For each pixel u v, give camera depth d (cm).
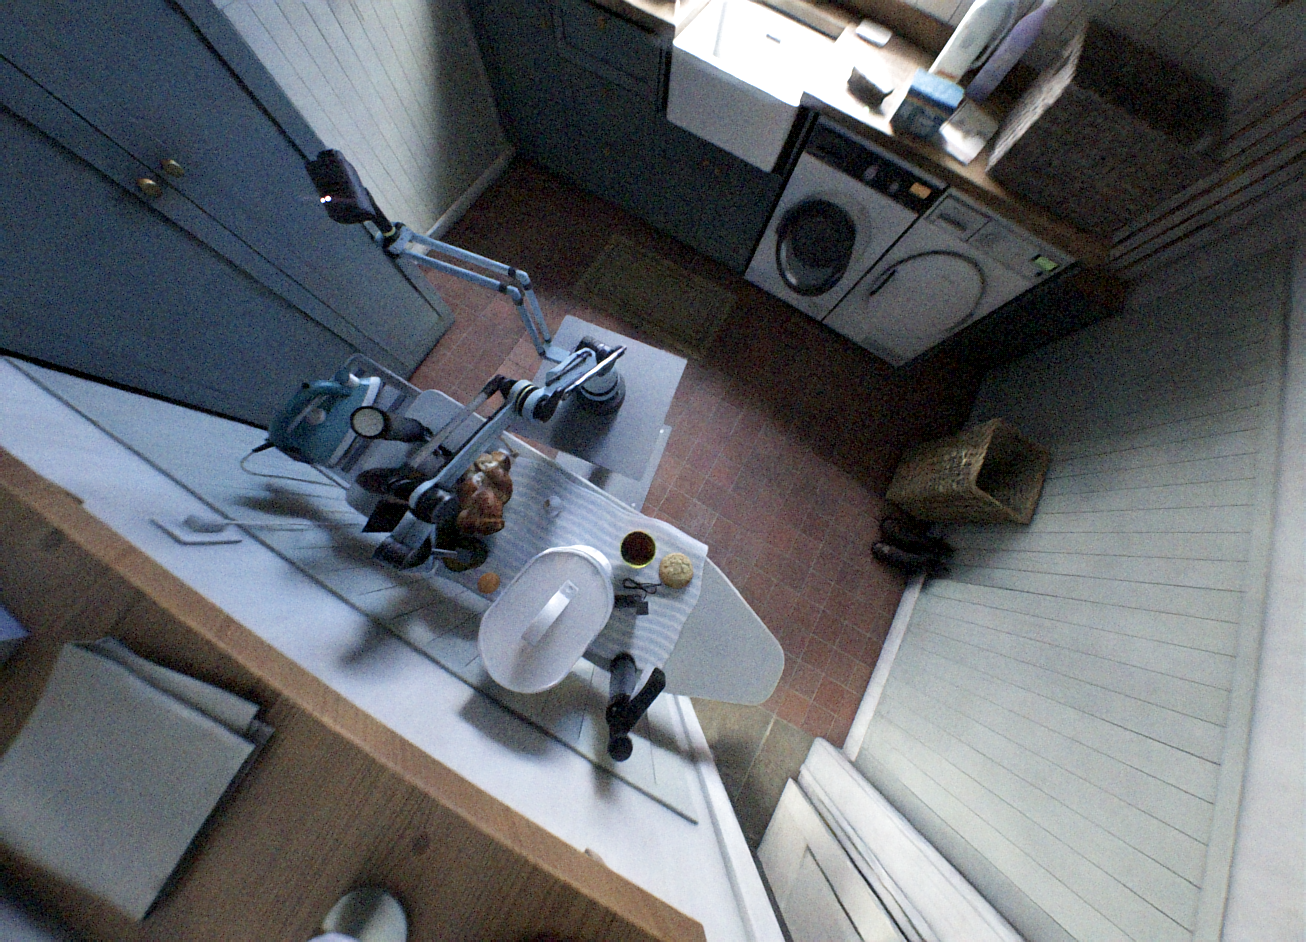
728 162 142.3
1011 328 168.9
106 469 53.1
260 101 76.4
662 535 77.5
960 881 85.7
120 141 62.9
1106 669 90.5
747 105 118.8
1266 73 88.4
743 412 181.3
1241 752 65.6
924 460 164.2
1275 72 87.6
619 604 71.4
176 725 19.1
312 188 94.3
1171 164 84.8
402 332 148.2
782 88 138.5
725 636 74.4
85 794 18.2
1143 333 126.0
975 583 138.2
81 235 64.8
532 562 53.1
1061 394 145.3
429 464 77.0
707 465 173.8
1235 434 90.2
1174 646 81.5
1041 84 97.7
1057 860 80.2
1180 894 63.6
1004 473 148.1
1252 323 98.0
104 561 21.6
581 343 71.6
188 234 77.8
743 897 45.0
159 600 21.5
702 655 73.3
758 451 177.3
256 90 74.9
